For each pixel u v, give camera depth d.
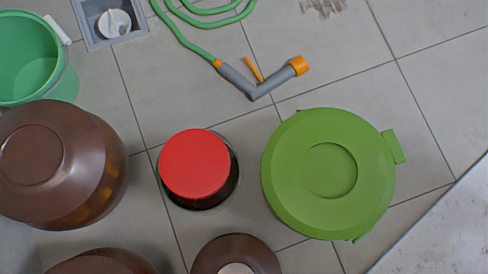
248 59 0.969
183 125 0.957
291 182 0.695
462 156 0.946
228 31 1.011
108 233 0.902
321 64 0.994
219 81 0.982
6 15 0.841
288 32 1.012
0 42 0.891
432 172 0.937
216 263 0.711
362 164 0.702
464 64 0.996
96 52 0.996
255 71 0.963
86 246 0.896
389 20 1.021
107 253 0.733
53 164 0.676
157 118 0.960
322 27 1.015
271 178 0.697
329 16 1.022
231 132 0.954
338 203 0.687
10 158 0.678
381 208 0.691
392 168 0.708
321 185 0.703
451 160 0.944
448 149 0.949
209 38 1.007
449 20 1.022
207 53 0.977
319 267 0.889
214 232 0.904
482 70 0.993
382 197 0.692
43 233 0.901
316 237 0.683
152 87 0.977
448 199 0.911
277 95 0.975
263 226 0.907
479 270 0.878
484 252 0.886
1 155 0.678
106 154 0.752
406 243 0.889
